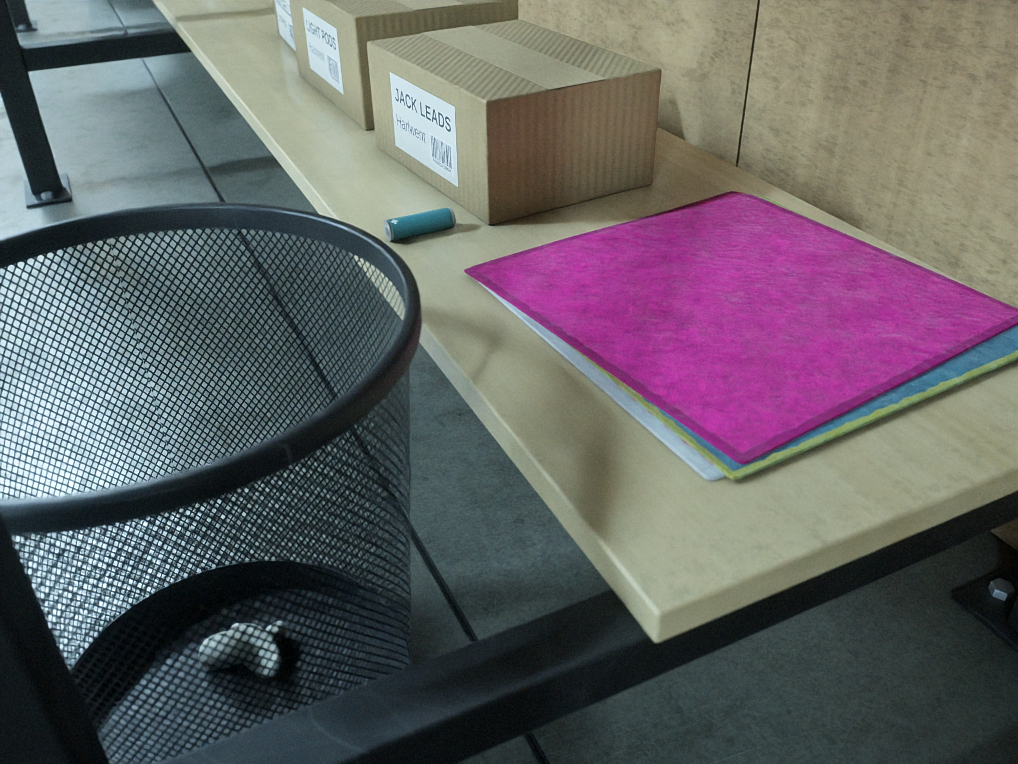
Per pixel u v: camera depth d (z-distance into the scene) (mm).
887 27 660
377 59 731
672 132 934
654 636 355
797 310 531
